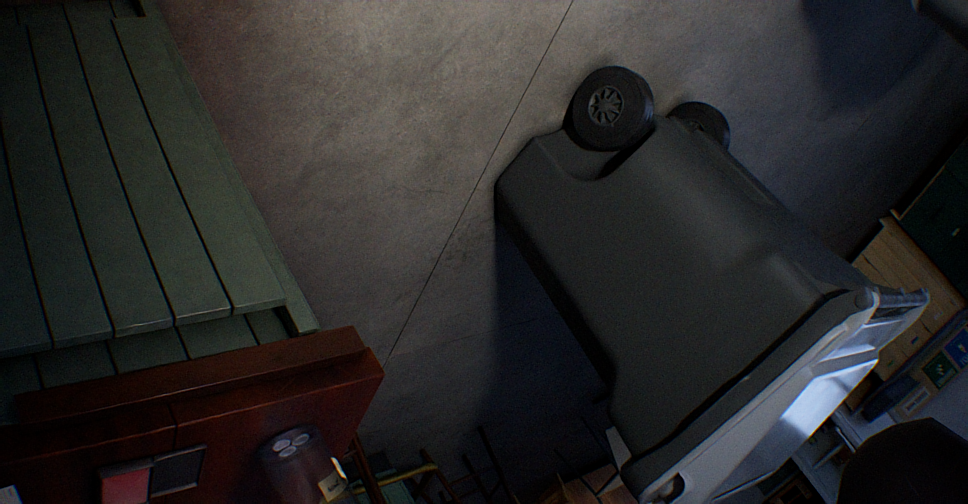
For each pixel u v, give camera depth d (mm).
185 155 1172
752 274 2038
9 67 1151
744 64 2911
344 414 1128
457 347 3437
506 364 3861
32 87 1142
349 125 2095
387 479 3630
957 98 4624
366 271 2646
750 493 7455
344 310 2754
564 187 2449
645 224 2258
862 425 6005
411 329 3104
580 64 2408
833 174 4328
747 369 2017
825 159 4087
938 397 5879
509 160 2596
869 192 4973
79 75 1202
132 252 1012
